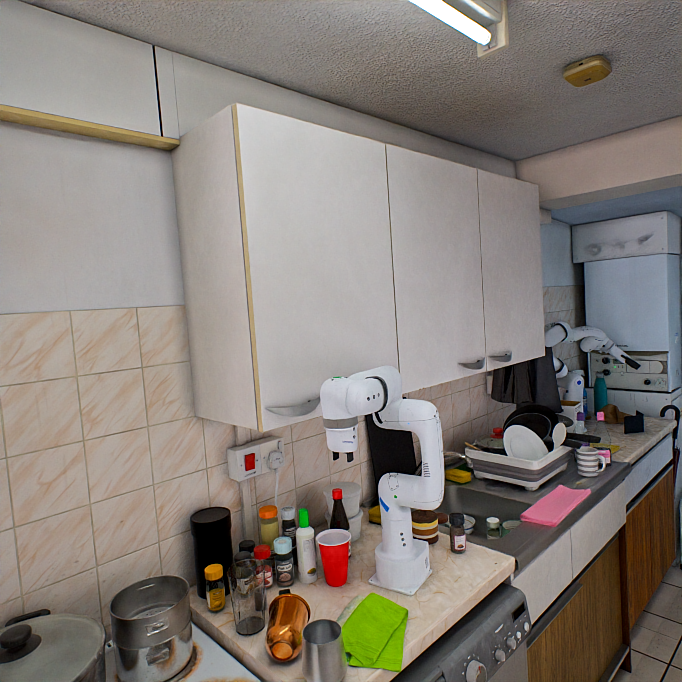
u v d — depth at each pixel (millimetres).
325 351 1264
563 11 1204
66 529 1137
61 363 1129
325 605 1226
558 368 2599
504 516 1823
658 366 2895
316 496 1664
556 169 2382
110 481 1204
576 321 3216
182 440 1332
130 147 1239
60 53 1079
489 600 1325
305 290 1218
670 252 2839
